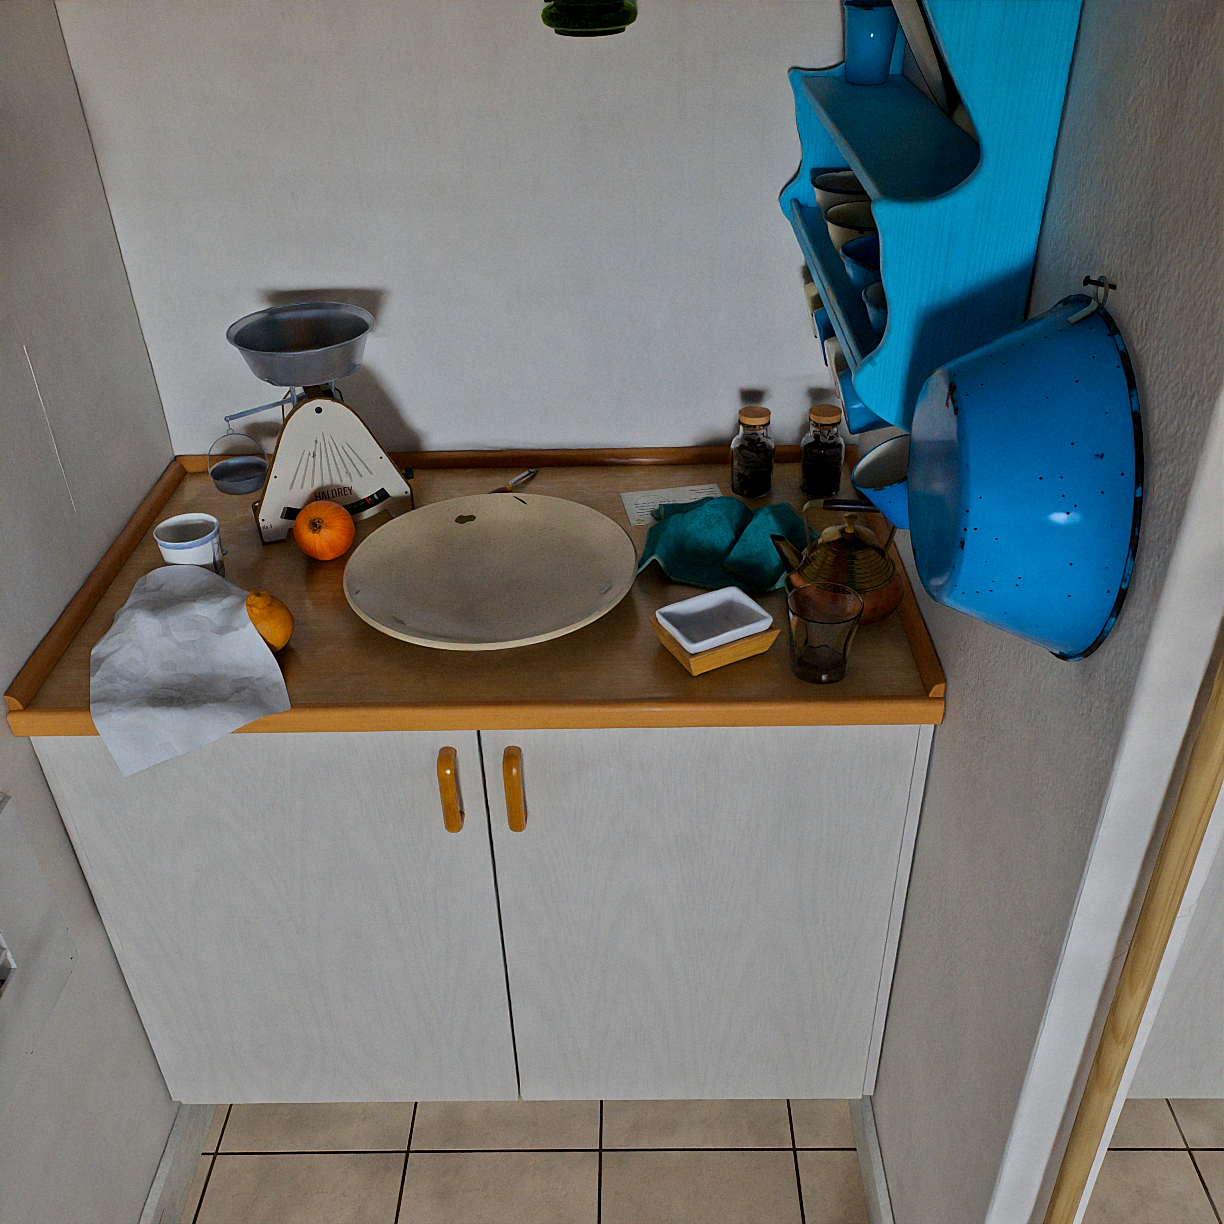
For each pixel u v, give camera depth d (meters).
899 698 1.296
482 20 1.463
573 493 1.715
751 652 1.356
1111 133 0.833
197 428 1.781
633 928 1.528
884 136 1.177
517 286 1.652
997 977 1.133
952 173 1.048
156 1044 1.681
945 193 0.962
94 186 1.555
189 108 1.524
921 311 1.008
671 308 1.668
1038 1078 1.048
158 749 1.314
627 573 1.448
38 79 1.417
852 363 1.115
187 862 1.465
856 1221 1.725
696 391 1.739
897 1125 1.589
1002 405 0.824
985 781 1.159
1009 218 0.964
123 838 1.442
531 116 1.526
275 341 1.573
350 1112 1.889
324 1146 1.842
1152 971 0.905
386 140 1.544
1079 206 0.895
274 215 1.600
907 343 1.024
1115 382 0.791
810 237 1.392
